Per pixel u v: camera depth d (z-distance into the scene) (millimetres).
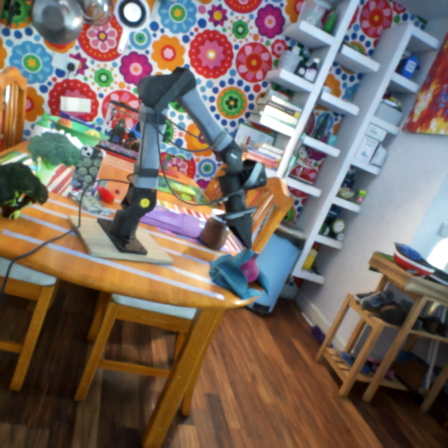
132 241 974
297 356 2406
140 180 932
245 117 2769
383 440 1927
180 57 2554
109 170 1774
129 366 1447
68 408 1386
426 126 2481
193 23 2510
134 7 2206
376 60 2761
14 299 1858
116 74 2501
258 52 2654
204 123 949
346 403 2116
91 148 1275
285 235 2636
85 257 839
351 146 2719
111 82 2509
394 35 2652
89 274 775
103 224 1009
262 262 2720
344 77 2841
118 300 1346
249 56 2649
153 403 1566
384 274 2173
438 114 2420
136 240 991
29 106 2447
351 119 2825
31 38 2339
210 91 2662
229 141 993
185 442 1442
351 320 2630
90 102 2517
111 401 1492
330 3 2636
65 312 1916
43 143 1108
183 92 893
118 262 880
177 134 2701
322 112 2885
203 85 2640
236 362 2079
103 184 1489
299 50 2491
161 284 858
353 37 2766
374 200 2789
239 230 1049
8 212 869
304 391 2068
